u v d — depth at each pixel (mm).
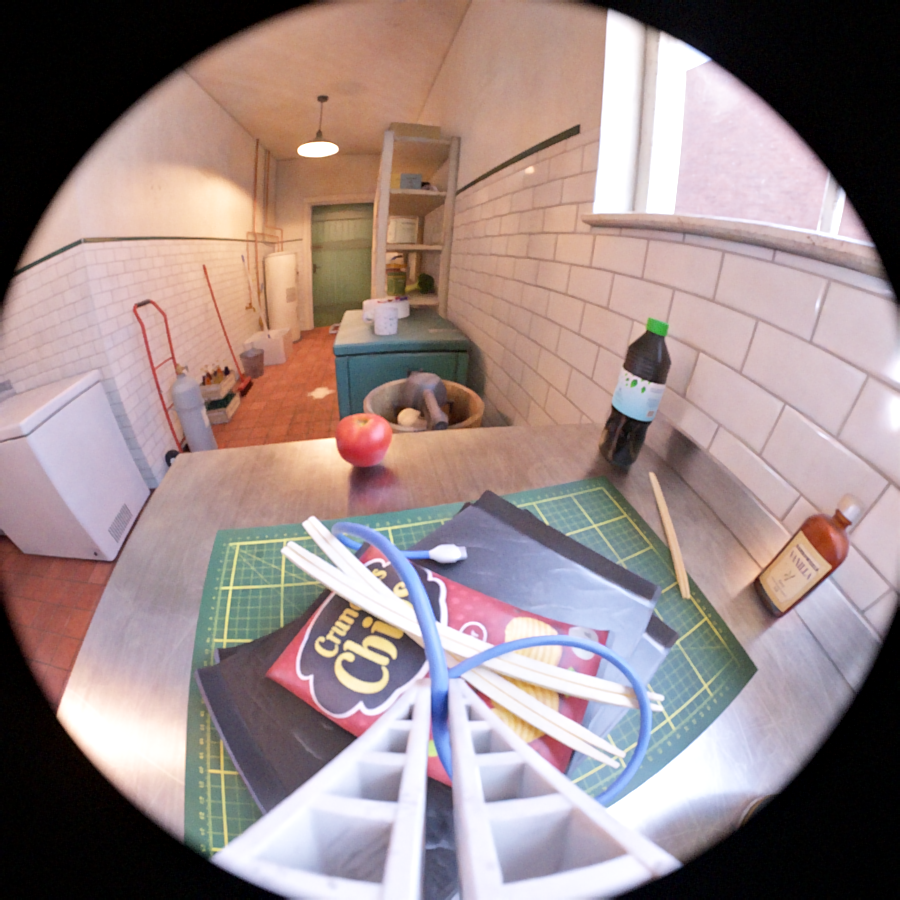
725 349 293
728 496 300
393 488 336
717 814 66
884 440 105
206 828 58
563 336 677
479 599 153
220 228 1889
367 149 2902
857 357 123
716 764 95
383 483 341
